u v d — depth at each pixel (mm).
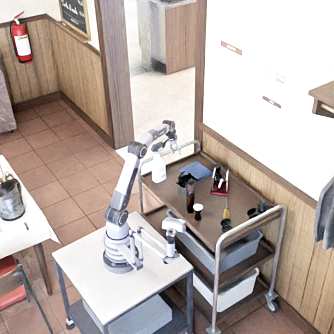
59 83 5507
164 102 5491
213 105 2983
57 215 3961
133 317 2760
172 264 2575
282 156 2596
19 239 2803
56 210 4012
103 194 4165
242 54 2577
